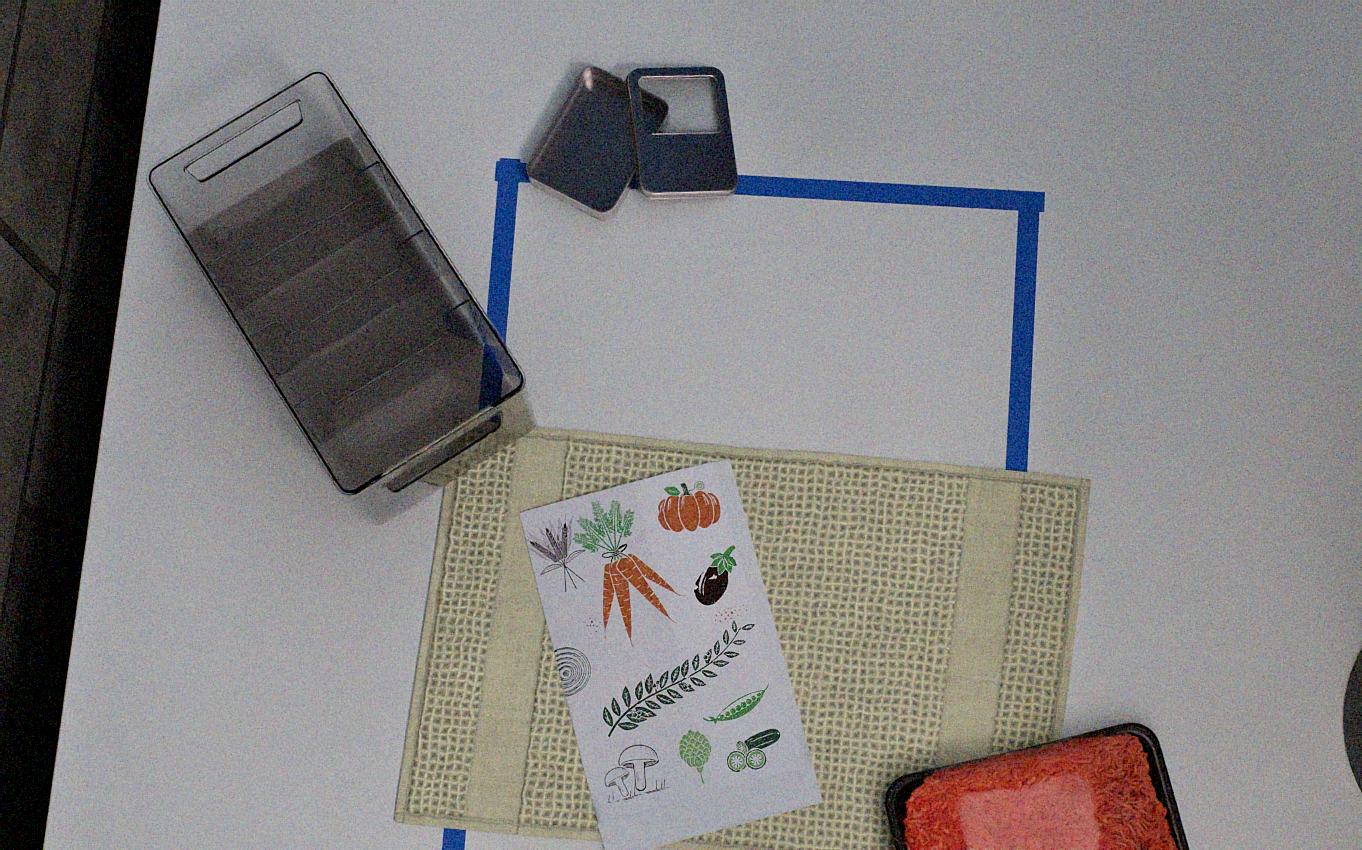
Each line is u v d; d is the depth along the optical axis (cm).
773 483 184.4
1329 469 184.3
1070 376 186.5
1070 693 180.2
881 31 194.3
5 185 185.9
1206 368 186.5
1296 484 184.0
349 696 181.0
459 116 192.9
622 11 195.1
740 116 192.5
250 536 184.3
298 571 183.5
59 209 200.0
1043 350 187.1
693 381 186.9
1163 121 191.9
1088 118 192.0
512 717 180.0
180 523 184.6
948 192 190.6
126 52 215.6
